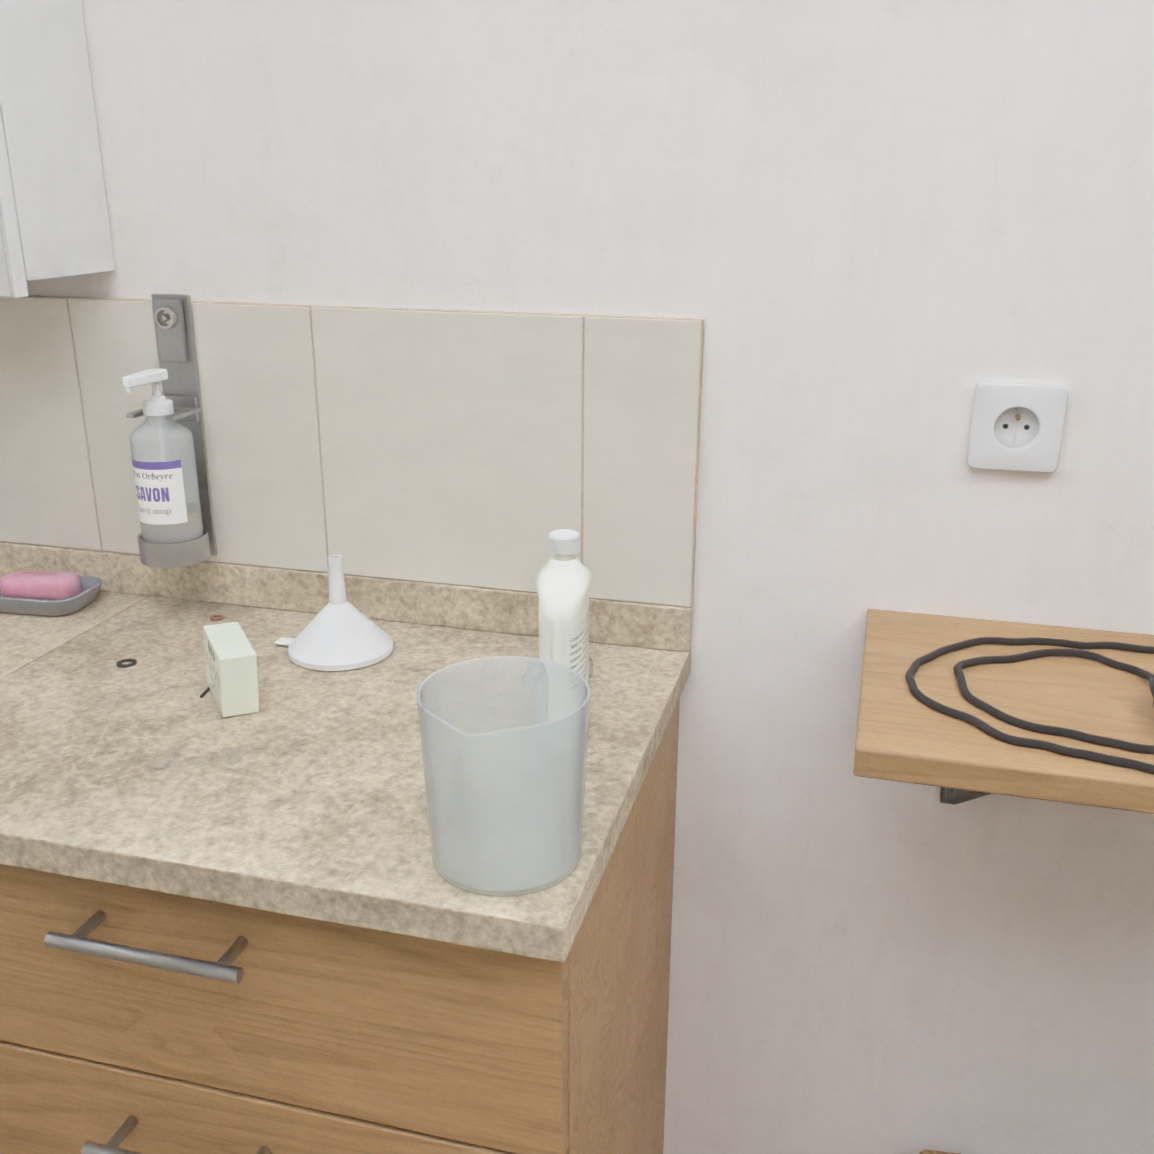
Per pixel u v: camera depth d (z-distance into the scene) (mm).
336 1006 900
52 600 1333
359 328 1216
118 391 1317
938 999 1308
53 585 1327
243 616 1331
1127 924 1220
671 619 1227
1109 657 1063
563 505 1221
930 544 1146
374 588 1309
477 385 1203
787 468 1159
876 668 1037
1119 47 972
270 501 1311
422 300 1201
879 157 1046
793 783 1269
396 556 1292
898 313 1085
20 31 1114
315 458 1279
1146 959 1228
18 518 1411
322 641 1192
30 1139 1049
